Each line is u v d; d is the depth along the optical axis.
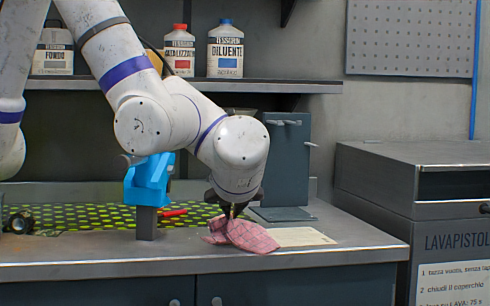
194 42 1.905
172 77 1.316
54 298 1.413
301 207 1.993
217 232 1.583
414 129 2.270
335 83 1.955
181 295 1.490
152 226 1.565
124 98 1.154
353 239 1.642
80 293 1.428
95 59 1.171
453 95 2.297
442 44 2.243
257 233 1.569
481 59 2.293
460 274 1.764
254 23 2.074
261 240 1.552
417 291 1.733
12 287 1.386
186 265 1.459
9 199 1.900
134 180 1.557
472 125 2.301
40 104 1.929
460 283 1.767
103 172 2.003
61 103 1.945
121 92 1.157
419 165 1.705
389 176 1.831
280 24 2.097
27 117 1.923
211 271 1.476
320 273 1.577
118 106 1.161
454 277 1.759
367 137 2.225
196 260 1.464
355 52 2.160
